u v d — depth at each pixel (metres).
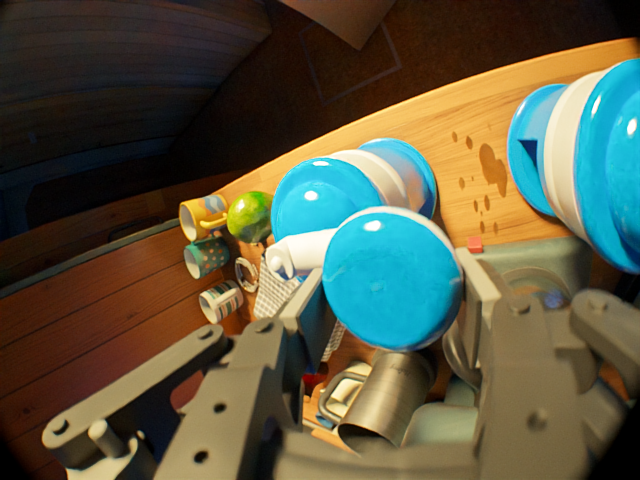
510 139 0.181
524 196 0.186
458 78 0.824
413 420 0.092
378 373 0.284
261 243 0.479
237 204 0.323
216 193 0.536
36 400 0.212
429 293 0.056
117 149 1.953
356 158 0.170
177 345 0.057
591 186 0.062
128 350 0.416
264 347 0.052
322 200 0.147
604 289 0.136
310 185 0.157
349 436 0.257
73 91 0.899
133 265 0.469
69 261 0.353
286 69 1.344
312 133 1.370
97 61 0.832
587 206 0.065
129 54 0.938
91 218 0.650
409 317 0.061
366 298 0.068
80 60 0.744
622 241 0.052
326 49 1.151
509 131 0.182
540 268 0.163
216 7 0.972
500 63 0.688
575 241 0.142
